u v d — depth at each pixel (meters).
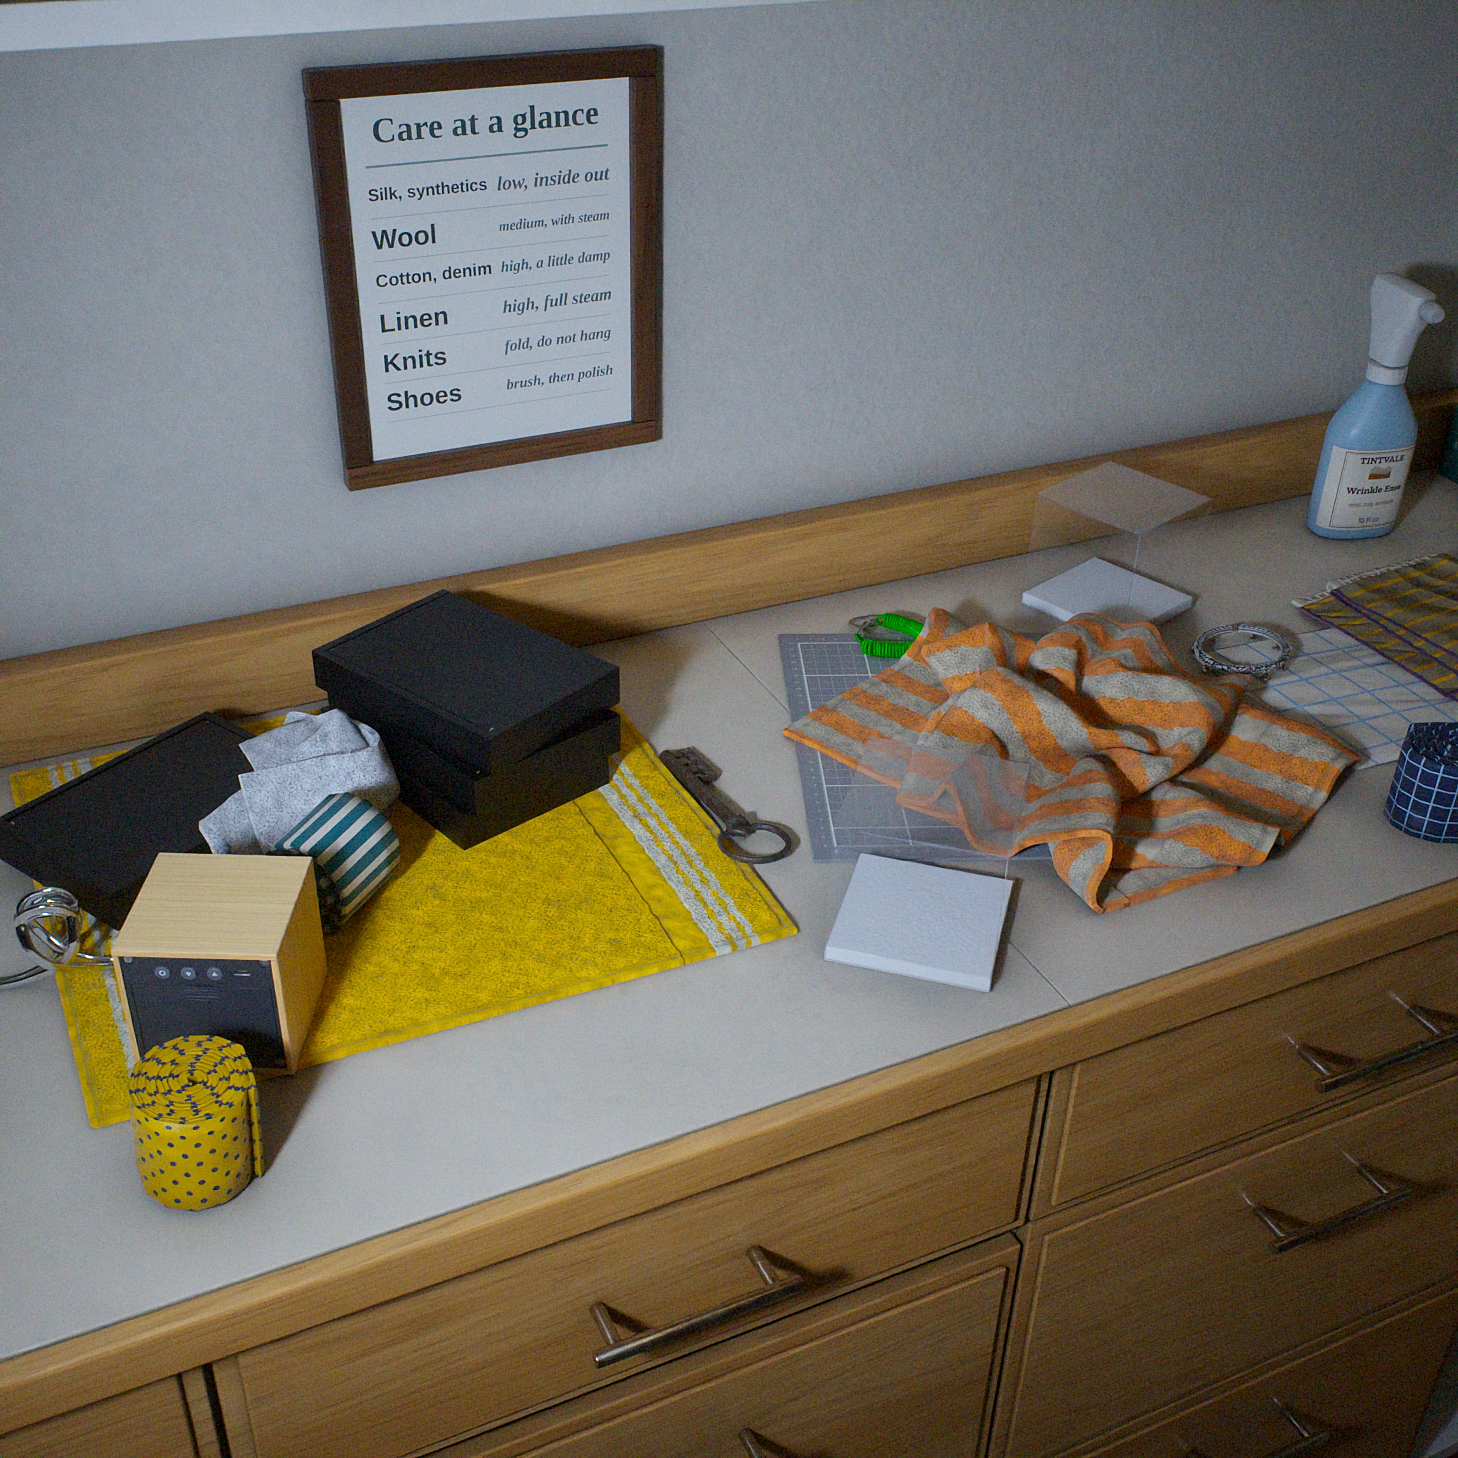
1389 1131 1.245
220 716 1.234
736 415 1.332
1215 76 1.369
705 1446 1.063
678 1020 0.979
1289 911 1.076
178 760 1.137
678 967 1.018
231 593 1.223
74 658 1.174
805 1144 0.929
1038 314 1.410
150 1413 0.837
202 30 0.743
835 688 1.292
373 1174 0.876
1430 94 1.475
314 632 1.233
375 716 1.135
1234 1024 1.084
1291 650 1.357
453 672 1.132
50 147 1.028
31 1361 0.777
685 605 1.365
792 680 1.300
